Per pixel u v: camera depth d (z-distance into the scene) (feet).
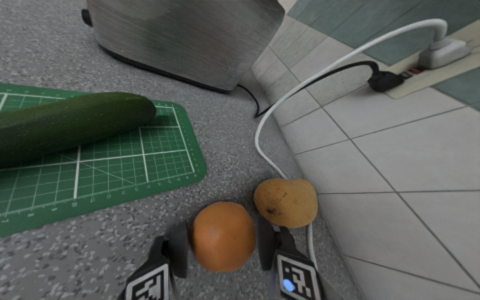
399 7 0.676
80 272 0.274
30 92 0.418
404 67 0.601
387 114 0.619
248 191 0.596
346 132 0.739
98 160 0.397
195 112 0.747
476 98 0.448
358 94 0.734
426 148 0.508
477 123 0.437
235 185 0.582
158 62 0.710
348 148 0.713
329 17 1.010
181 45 0.642
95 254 0.297
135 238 0.341
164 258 0.235
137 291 0.195
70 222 0.307
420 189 0.497
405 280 0.478
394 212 0.535
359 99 0.725
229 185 0.568
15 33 0.520
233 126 0.840
